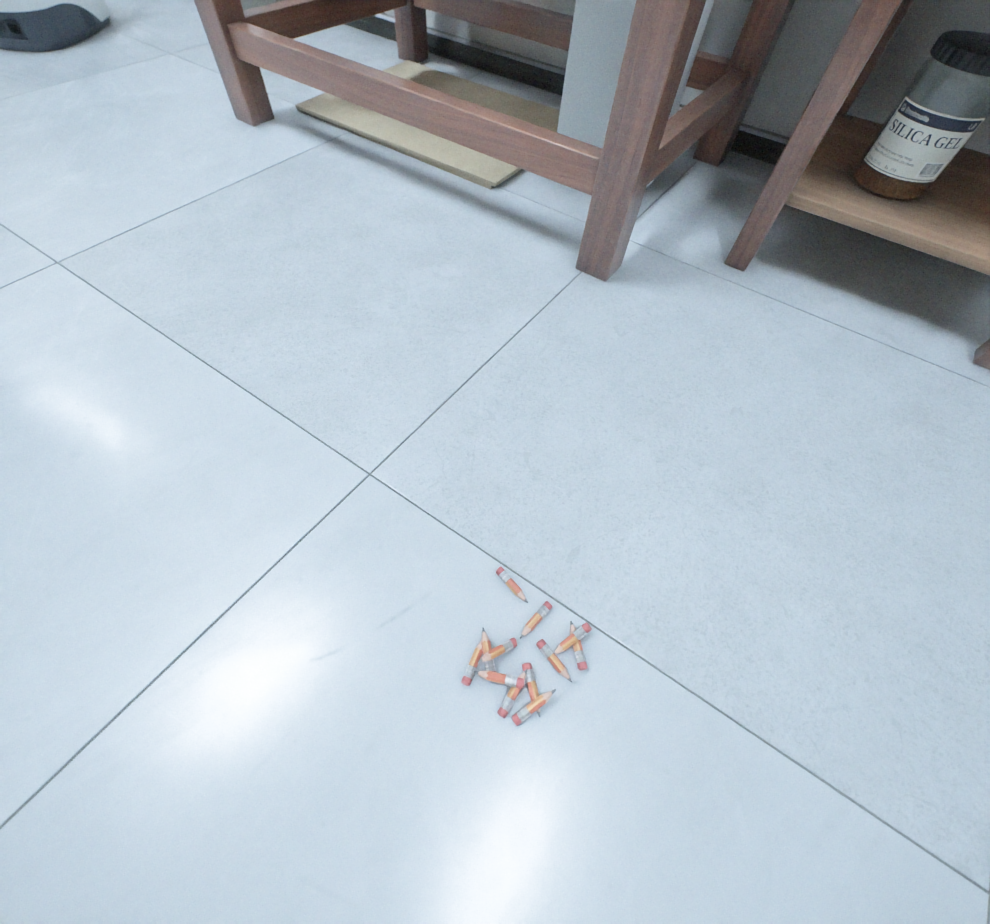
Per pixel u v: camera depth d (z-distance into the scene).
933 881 0.325
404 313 0.621
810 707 0.382
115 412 0.507
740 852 0.328
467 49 1.105
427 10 1.119
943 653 0.412
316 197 0.767
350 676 0.376
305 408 0.524
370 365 0.566
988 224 0.603
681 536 0.461
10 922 0.290
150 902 0.298
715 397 0.567
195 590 0.407
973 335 0.660
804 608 0.428
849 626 0.421
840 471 0.516
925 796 0.352
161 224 0.702
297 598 0.408
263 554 0.428
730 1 0.819
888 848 0.333
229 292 0.626
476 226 0.745
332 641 0.390
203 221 0.712
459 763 0.348
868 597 0.437
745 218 0.803
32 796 0.325
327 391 0.540
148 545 0.427
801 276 0.717
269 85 1.002
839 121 0.764
